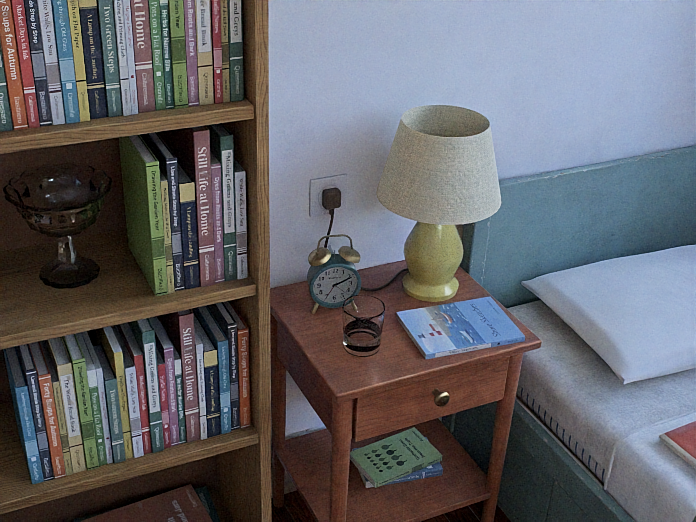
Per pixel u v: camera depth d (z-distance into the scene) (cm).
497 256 217.0
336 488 182.8
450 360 177.1
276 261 197.9
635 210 230.1
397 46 186.0
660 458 176.4
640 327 195.7
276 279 200.1
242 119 144.3
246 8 139.0
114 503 205.8
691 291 205.5
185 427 172.4
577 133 217.8
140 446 169.1
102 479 165.7
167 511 200.4
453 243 190.3
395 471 205.3
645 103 222.7
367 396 173.6
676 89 225.0
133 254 166.4
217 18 137.6
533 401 207.1
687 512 167.3
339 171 194.0
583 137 219.2
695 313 199.2
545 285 214.2
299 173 190.0
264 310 162.5
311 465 211.1
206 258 156.3
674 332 194.8
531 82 204.8
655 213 233.8
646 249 238.8
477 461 229.0
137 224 158.1
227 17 138.5
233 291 158.8
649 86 220.7
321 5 174.7
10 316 149.1
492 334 183.0
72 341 159.7
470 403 187.2
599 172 218.5
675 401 192.6
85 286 157.5
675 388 196.4
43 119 133.6
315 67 180.3
